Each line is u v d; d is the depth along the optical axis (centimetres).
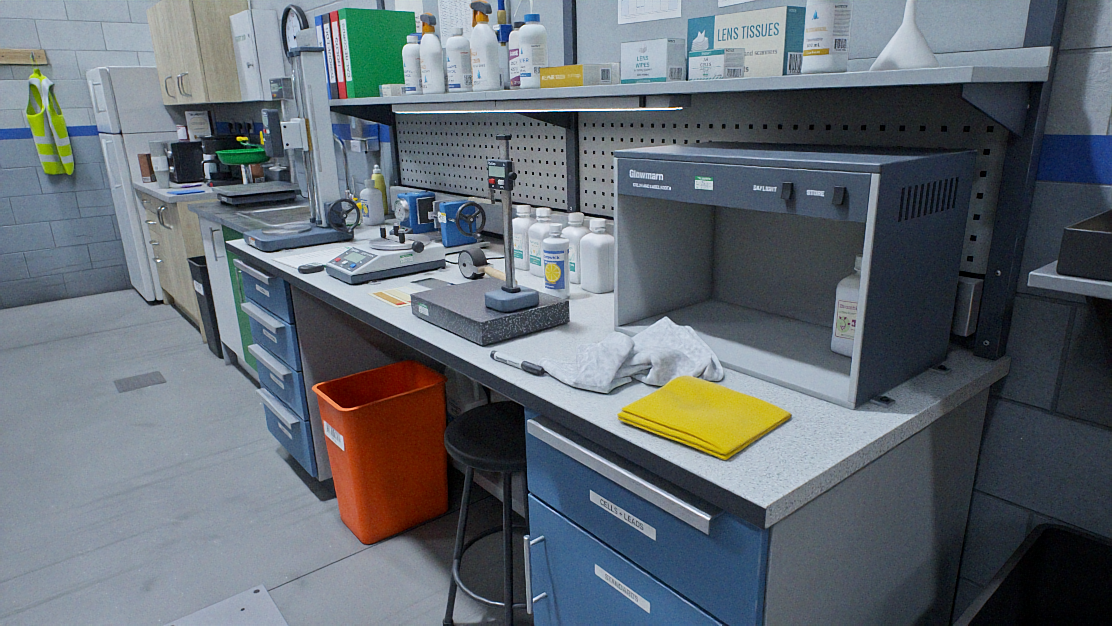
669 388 112.0
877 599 117.8
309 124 247.2
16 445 304.8
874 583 115.4
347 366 247.2
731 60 127.9
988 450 134.6
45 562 224.3
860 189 99.6
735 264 157.8
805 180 106.1
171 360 403.6
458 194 268.7
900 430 103.5
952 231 116.1
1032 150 114.7
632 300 148.2
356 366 249.4
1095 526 123.1
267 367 252.4
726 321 148.5
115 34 528.2
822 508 97.5
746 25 134.0
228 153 385.1
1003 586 112.0
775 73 131.4
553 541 129.0
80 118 526.0
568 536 124.6
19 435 314.3
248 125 449.3
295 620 195.6
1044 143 117.0
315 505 252.0
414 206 245.6
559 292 171.1
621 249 142.8
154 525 242.7
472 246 232.4
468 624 192.2
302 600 203.5
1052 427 125.1
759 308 155.2
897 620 126.1
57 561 224.7
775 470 91.4
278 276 219.0
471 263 192.3
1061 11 109.5
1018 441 130.0
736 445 95.5
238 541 232.3
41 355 418.6
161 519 246.1
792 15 128.5
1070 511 125.7
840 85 108.4
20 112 503.4
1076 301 118.2
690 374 119.3
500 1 212.6
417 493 234.7
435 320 154.2
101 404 345.3
